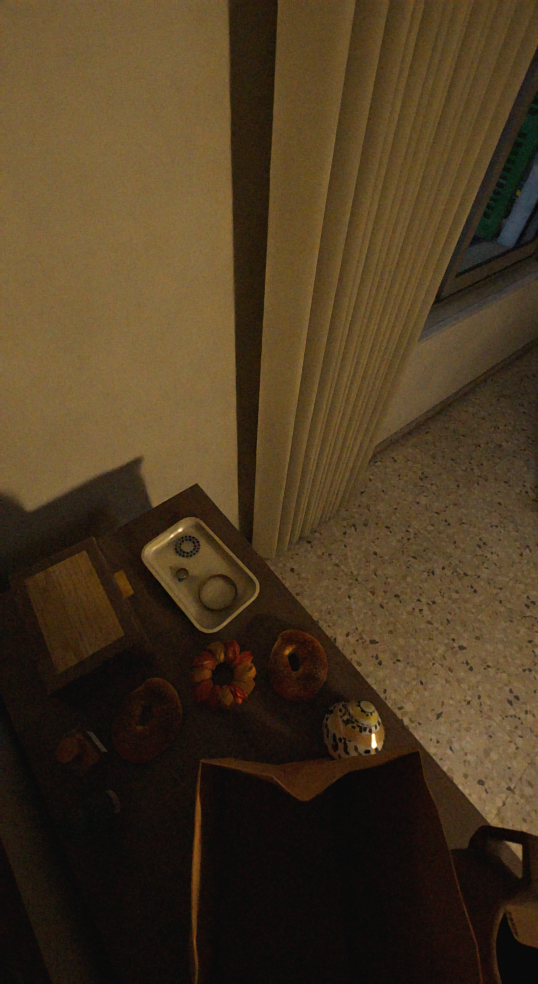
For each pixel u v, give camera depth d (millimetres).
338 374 1004
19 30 396
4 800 470
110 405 774
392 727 593
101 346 679
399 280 884
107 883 479
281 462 1126
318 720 592
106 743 559
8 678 597
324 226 663
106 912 465
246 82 554
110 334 675
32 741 554
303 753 567
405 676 1443
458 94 637
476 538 1801
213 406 976
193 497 804
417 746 581
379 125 587
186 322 758
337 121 539
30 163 466
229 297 784
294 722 588
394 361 1160
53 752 549
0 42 393
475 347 1965
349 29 466
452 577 1682
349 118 551
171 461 1014
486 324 1845
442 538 1789
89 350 670
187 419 946
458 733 1350
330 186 617
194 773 546
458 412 2279
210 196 628
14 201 480
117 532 748
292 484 1275
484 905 373
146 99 496
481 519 1863
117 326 673
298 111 521
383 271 832
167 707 566
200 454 1075
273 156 559
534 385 2469
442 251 943
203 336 808
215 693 580
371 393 1193
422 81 575
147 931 458
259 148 627
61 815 511
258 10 508
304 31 464
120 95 477
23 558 903
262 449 1091
